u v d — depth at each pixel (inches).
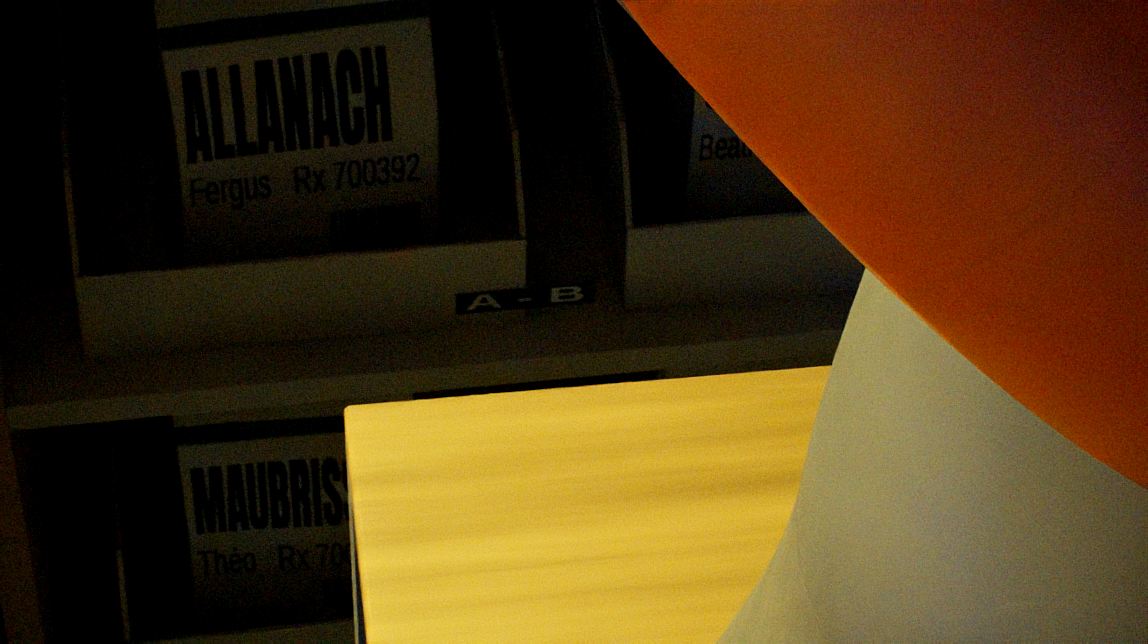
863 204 21.48
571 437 38.96
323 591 71.97
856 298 29.74
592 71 65.17
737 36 21.23
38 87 67.40
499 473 38.57
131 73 67.53
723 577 37.64
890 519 28.44
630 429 39.07
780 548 31.77
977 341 21.83
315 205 62.62
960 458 27.97
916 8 20.27
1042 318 21.14
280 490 69.48
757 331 63.50
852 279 64.01
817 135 21.32
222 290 61.55
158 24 59.45
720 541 37.99
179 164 61.09
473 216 65.11
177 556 73.97
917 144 20.78
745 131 21.98
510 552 37.79
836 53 20.75
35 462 69.75
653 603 37.36
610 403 39.33
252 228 62.73
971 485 27.89
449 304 62.80
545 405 39.28
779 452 38.90
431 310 62.86
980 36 20.16
